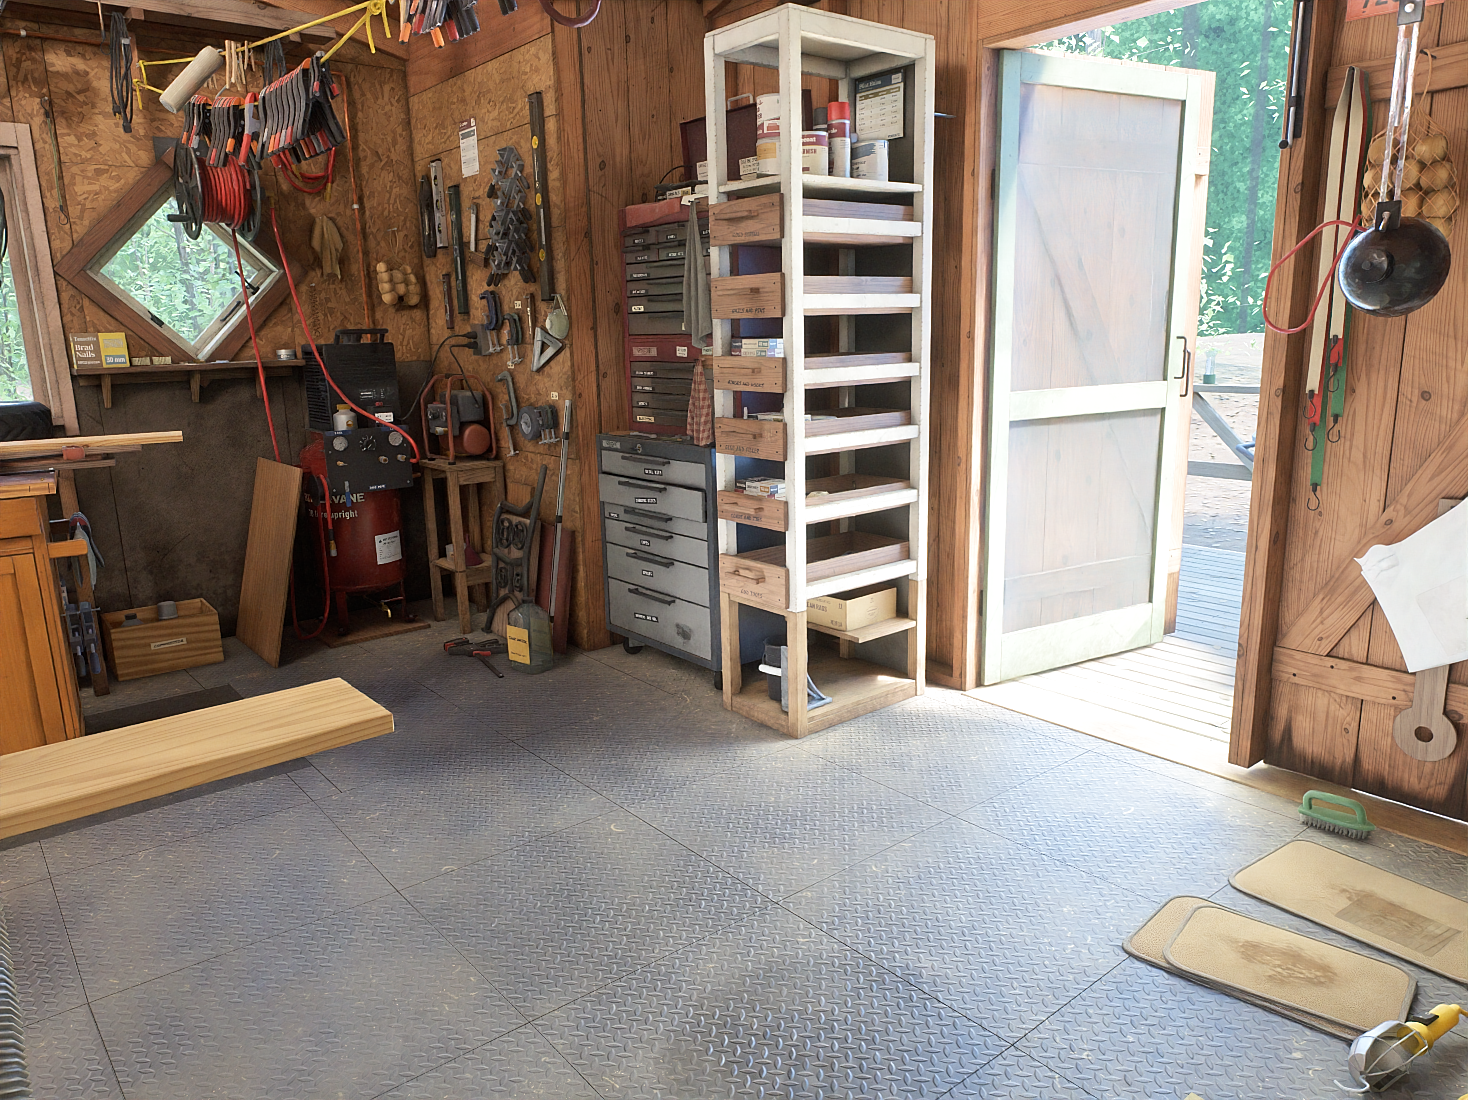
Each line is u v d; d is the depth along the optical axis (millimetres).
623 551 3785
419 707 3474
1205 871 2329
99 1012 1943
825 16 2760
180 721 961
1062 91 3203
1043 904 2215
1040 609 3571
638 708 3412
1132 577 3814
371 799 2799
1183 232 3555
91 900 2332
